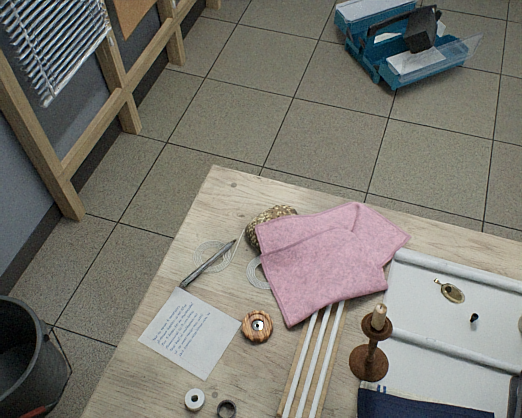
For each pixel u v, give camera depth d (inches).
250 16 107.39
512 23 104.73
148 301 33.69
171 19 90.04
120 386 30.58
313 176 82.51
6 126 62.58
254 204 38.14
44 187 72.73
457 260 35.19
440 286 34.02
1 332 62.98
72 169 72.49
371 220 36.94
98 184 82.08
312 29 104.61
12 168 65.50
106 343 66.90
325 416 29.44
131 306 69.77
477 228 76.34
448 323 32.54
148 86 93.91
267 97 93.35
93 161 82.72
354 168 83.36
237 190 38.93
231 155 85.36
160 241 75.70
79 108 75.79
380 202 79.32
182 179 82.48
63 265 73.62
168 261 35.40
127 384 30.64
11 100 58.10
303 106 91.87
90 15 65.35
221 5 109.73
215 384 30.55
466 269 34.71
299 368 30.20
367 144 86.34
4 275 69.22
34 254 74.35
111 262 73.78
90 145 75.24
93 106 79.08
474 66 97.26
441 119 89.41
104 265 73.51
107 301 70.27
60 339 67.26
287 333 32.29
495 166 83.16
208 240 36.35
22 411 57.19
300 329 32.43
